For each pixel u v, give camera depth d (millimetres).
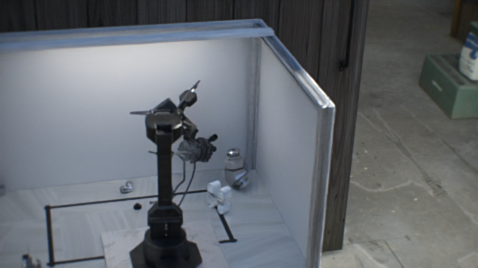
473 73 4886
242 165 2694
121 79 2596
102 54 2540
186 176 2797
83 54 2523
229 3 2929
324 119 2052
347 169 3400
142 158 2748
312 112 2200
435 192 4134
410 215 3929
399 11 6788
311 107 2204
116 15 2844
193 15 2916
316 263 2265
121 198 2653
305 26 3047
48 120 2594
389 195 4092
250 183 2768
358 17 3084
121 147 2708
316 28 3062
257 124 2773
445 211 3973
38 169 2664
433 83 5162
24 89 2525
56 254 2364
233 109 2754
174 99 2678
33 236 2442
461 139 4684
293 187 2433
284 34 3040
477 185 4213
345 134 3316
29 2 2748
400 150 4536
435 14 6748
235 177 2686
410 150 4540
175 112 2483
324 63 3139
